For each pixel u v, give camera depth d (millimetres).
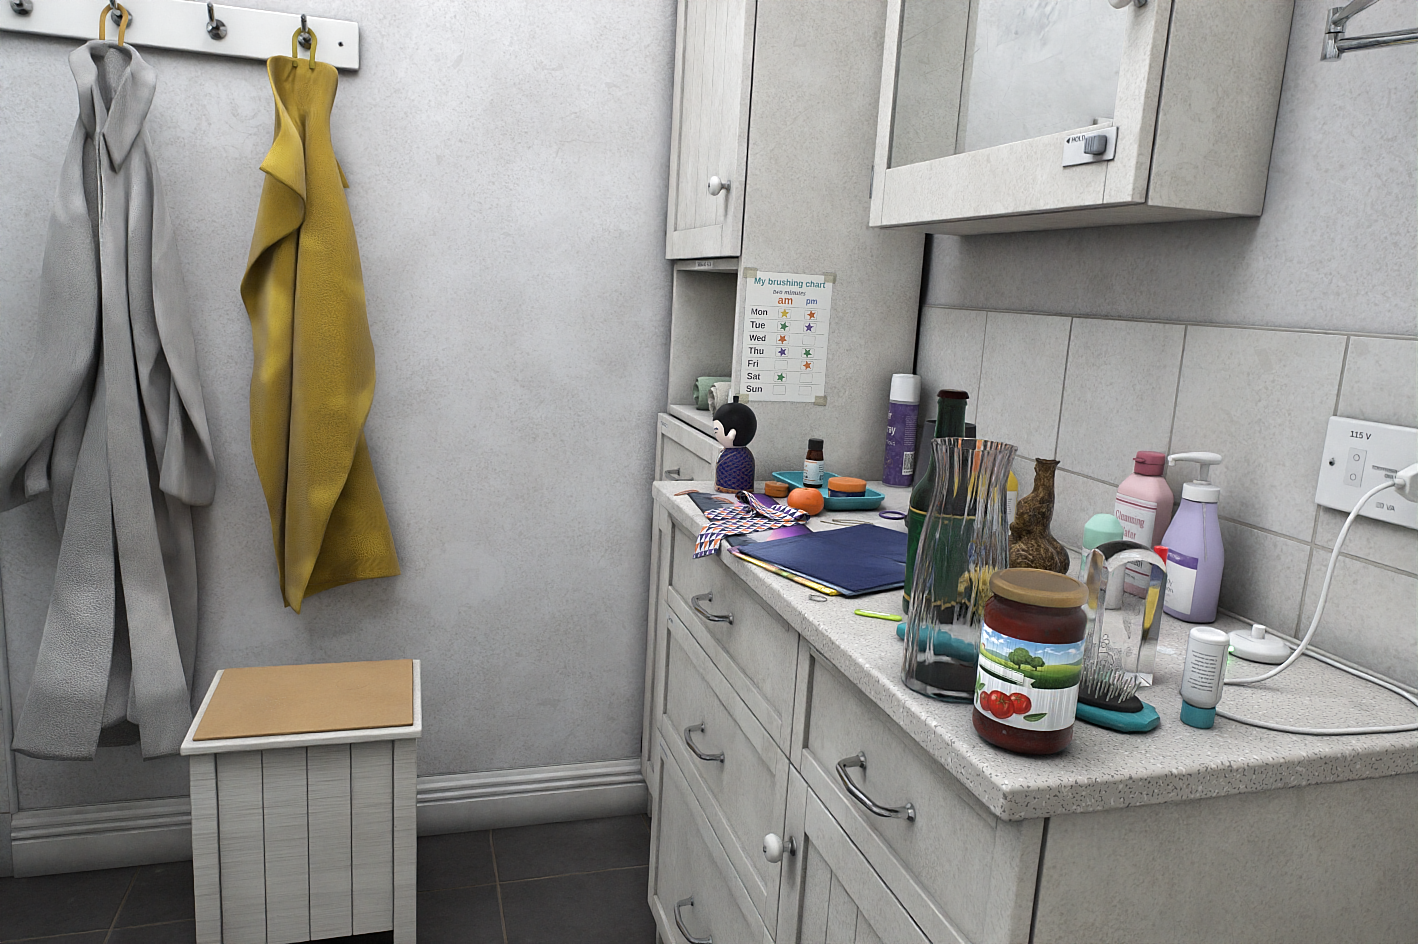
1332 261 947
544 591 2050
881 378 1686
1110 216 1122
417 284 1863
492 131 1850
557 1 1839
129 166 1609
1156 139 972
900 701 789
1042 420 1367
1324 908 778
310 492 1742
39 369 1578
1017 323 1423
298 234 1710
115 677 1714
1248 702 816
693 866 1485
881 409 1698
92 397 1635
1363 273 916
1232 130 994
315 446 1726
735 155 1545
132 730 1796
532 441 1983
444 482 1948
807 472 1589
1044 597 668
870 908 900
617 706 2148
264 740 1493
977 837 743
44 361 1575
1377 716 802
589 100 1890
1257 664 908
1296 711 803
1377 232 903
